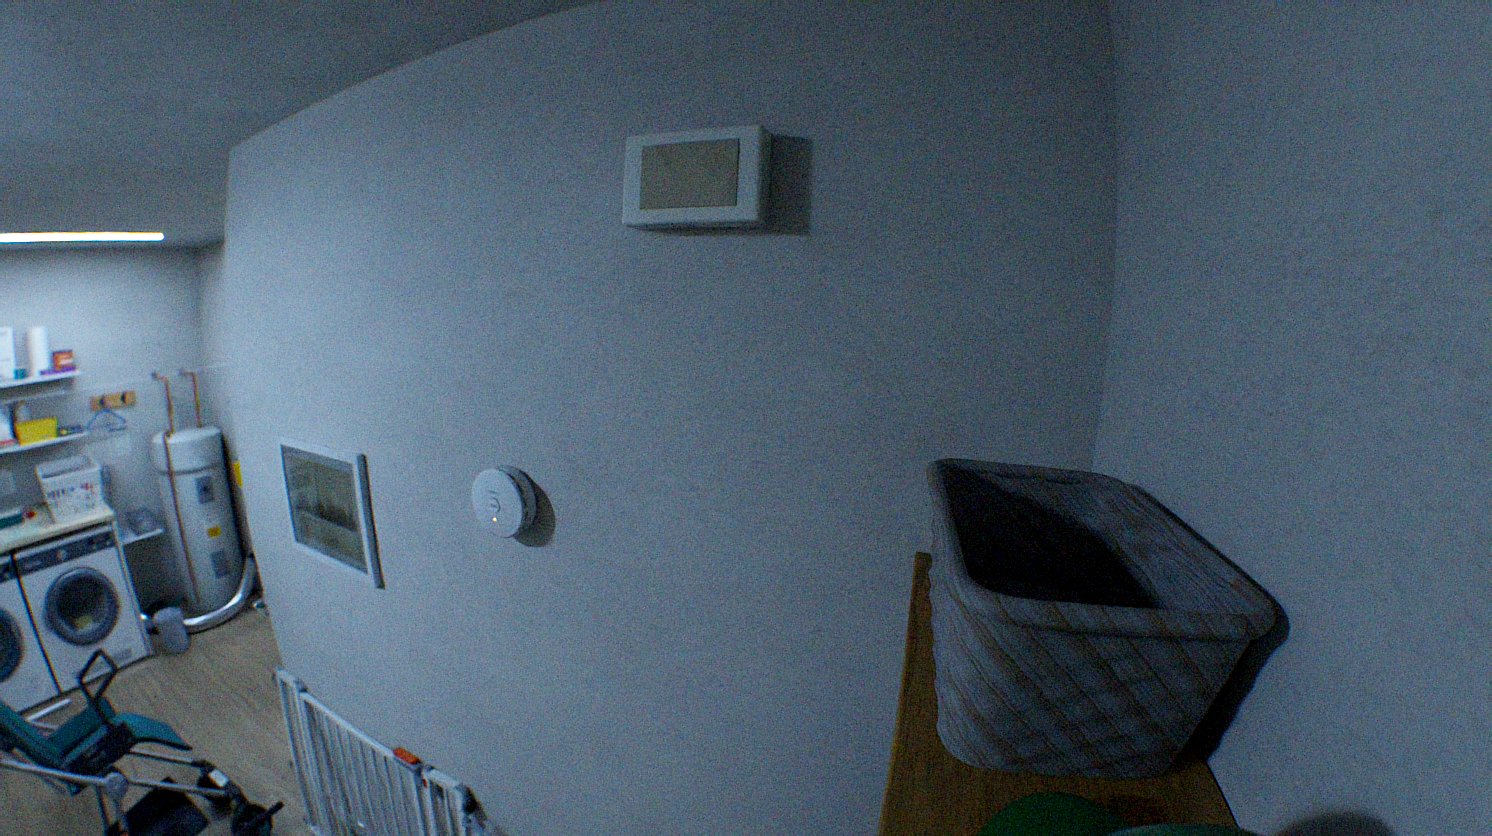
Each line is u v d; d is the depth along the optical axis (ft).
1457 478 0.369
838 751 2.736
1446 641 0.344
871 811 2.736
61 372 6.345
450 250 3.040
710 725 2.985
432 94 2.920
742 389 2.572
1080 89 1.832
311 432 3.881
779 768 2.884
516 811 3.859
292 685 4.835
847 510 2.500
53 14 1.224
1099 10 1.719
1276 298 0.842
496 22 2.591
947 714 0.998
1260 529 0.856
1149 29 1.351
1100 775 0.868
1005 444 2.211
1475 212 0.321
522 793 3.765
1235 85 0.905
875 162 2.189
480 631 3.513
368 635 4.092
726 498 2.695
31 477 6.183
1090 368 2.035
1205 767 0.826
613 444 2.861
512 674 3.484
